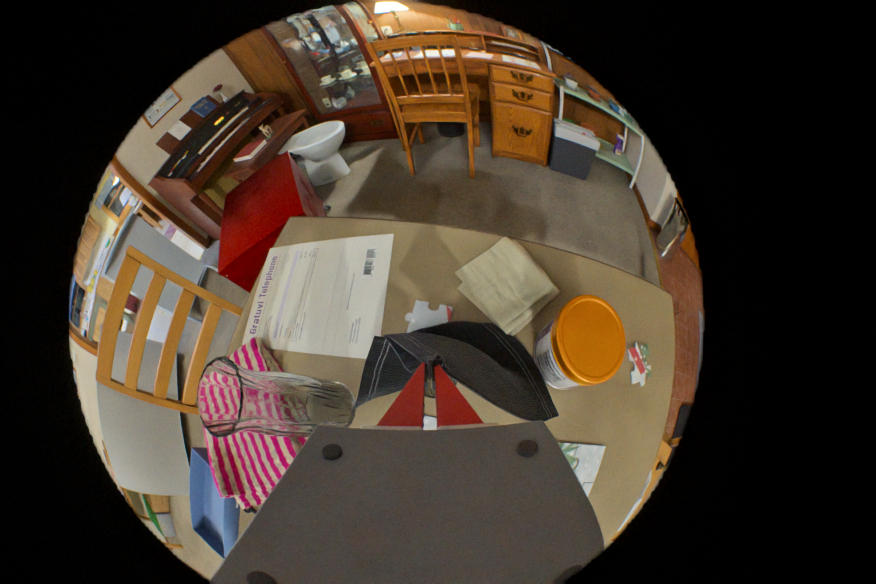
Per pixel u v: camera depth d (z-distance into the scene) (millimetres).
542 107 795
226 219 977
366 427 94
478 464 54
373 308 380
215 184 1381
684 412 414
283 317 423
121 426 732
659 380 204
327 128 1377
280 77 1370
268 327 425
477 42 735
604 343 194
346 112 1473
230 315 1464
